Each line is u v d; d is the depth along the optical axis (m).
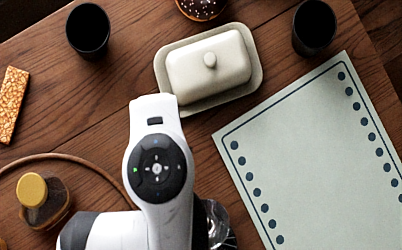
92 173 1.484
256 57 1.557
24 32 1.559
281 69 1.572
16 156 1.522
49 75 1.548
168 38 1.570
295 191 1.533
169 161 0.961
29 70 1.548
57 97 1.543
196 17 1.549
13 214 1.466
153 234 0.968
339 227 1.526
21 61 1.550
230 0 1.588
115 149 1.533
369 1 2.402
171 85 1.525
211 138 1.545
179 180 0.952
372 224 1.530
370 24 2.392
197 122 1.548
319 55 1.580
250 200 1.526
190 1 1.541
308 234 1.521
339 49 1.584
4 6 1.987
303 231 1.522
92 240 0.981
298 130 1.550
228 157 1.536
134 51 1.563
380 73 1.581
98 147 1.532
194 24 1.577
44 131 1.532
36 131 1.531
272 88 1.565
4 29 2.138
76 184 1.480
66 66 1.553
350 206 1.533
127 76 1.555
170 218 0.961
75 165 1.485
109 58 1.559
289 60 1.576
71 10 1.474
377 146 1.553
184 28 1.575
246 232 1.522
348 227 1.527
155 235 0.967
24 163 1.477
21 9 2.088
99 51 1.484
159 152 0.958
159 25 1.573
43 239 1.462
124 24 1.570
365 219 1.531
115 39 1.565
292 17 1.589
